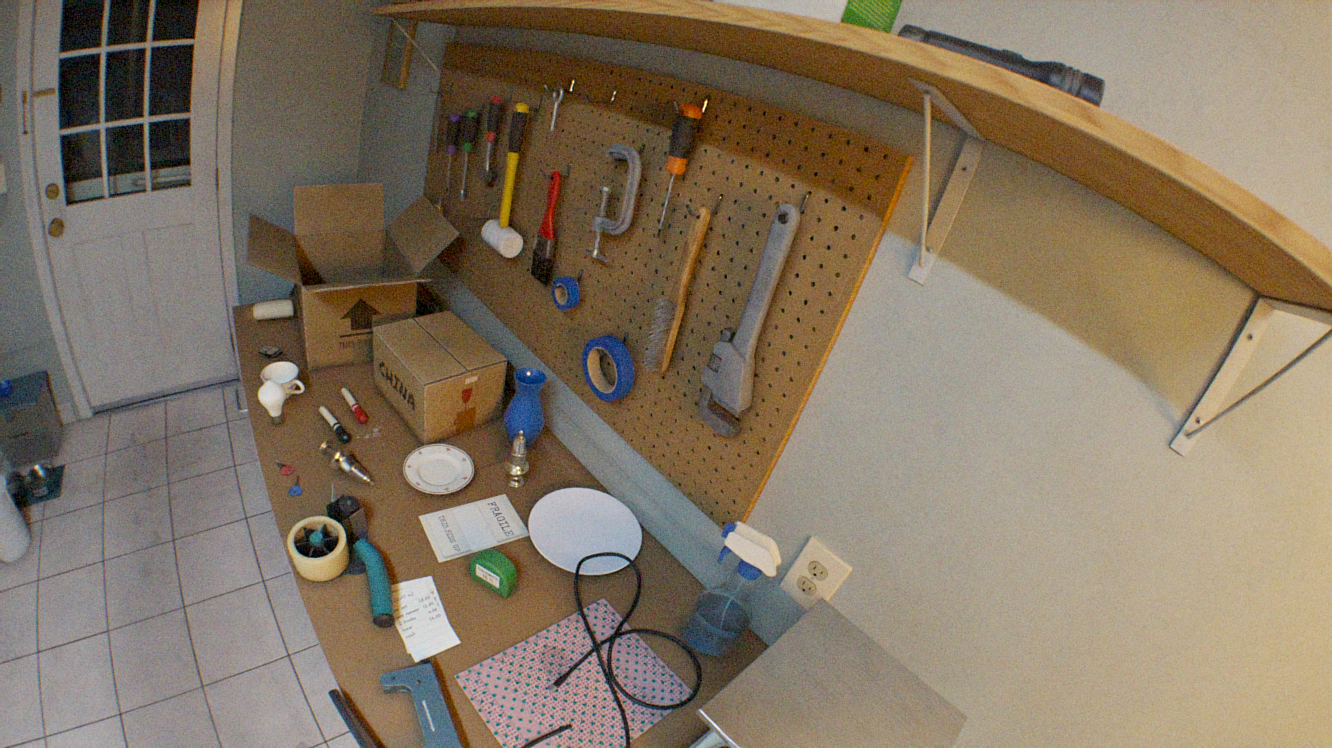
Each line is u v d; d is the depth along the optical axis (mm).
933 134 500
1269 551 307
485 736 577
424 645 657
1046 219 441
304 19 1430
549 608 786
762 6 434
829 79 523
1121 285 401
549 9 540
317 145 1793
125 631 956
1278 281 213
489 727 587
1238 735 312
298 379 1029
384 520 818
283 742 981
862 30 303
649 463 916
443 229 1188
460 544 832
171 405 1747
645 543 965
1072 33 361
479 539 855
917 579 627
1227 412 299
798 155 598
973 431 545
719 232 708
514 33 985
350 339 1102
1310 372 265
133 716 784
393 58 1490
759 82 632
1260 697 298
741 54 561
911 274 556
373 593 660
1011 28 403
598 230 826
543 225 941
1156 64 312
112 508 1236
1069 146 283
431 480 924
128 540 1188
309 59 1549
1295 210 250
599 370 933
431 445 985
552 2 514
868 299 606
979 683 578
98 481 1277
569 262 956
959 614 589
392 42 1486
